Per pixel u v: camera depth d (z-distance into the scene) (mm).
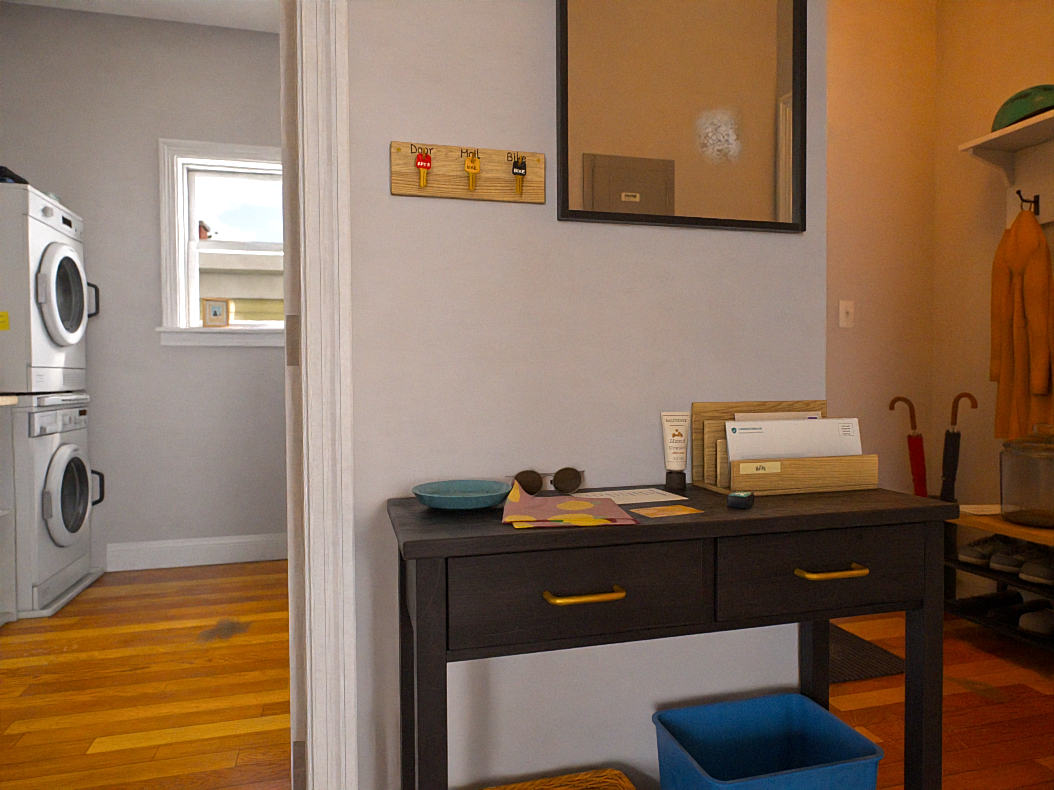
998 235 2677
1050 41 2471
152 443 3468
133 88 3407
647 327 1169
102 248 3389
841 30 2824
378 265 1051
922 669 973
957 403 2749
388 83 1049
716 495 1048
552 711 1141
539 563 818
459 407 1089
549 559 821
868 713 1941
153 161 3438
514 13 1096
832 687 2104
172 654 2390
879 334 2908
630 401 1164
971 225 2791
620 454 1162
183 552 3502
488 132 1090
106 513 3422
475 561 798
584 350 1140
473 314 1091
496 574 805
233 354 3556
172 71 3450
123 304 3419
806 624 1216
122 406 3429
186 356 3498
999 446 2684
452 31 1072
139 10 3345
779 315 1234
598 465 1152
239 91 3533
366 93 1041
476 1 1080
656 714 1122
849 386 2875
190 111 3476
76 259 3113
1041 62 2504
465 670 1102
